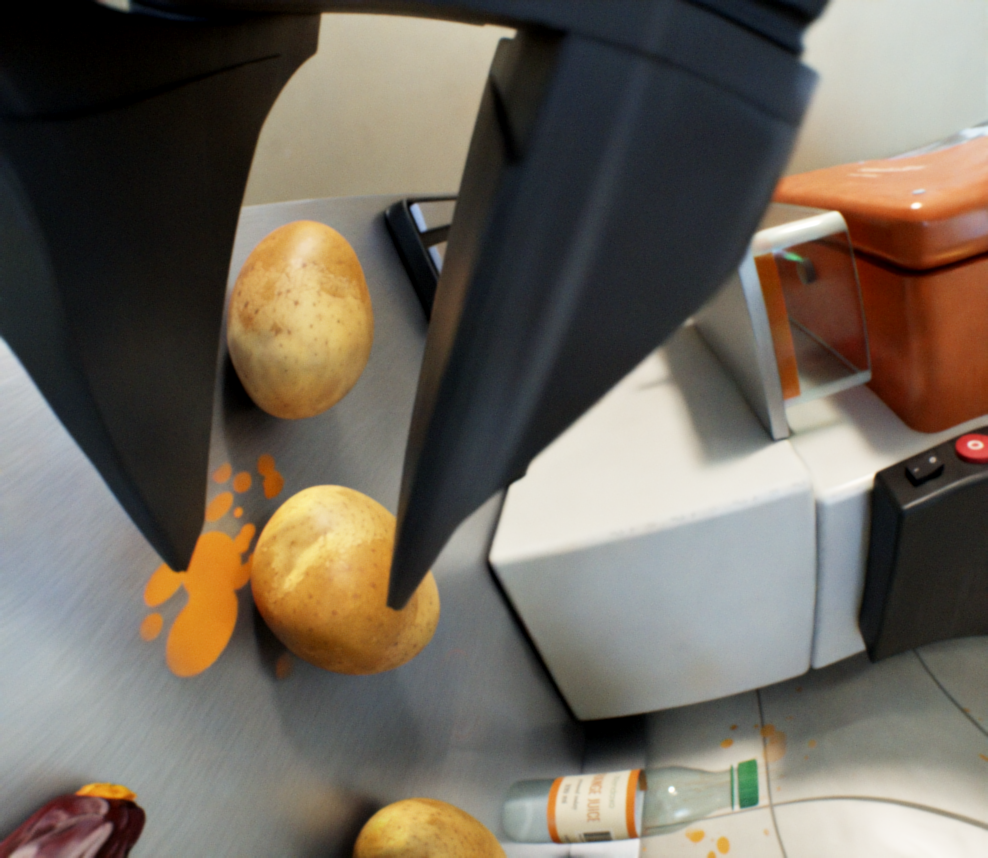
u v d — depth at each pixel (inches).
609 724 19.09
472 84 27.58
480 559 14.78
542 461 19.13
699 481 13.80
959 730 11.55
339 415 10.37
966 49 19.89
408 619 6.68
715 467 14.03
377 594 6.04
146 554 5.36
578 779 11.17
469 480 2.07
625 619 14.86
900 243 9.41
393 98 28.79
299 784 6.01
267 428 8.26
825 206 13.61
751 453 13.79
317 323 6.92
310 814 5.83
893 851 10.20
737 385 17.64
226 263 3.01
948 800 10.60
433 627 7.53
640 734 17.92
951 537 8.97
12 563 3.45
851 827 10.70
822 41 20.84
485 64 26.80
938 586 9.68
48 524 4.02
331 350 7.07
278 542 6.33
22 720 3.18
